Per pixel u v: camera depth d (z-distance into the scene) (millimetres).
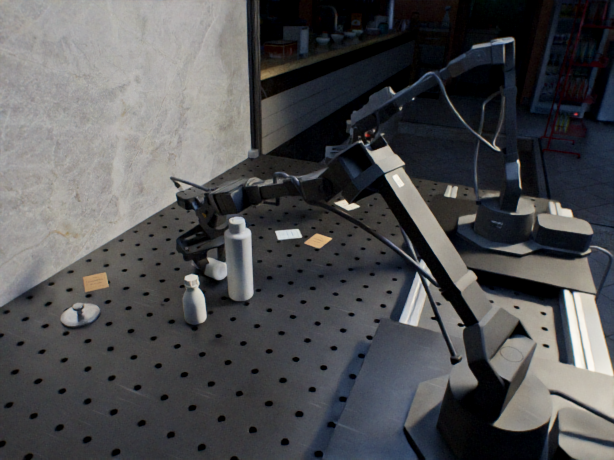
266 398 695
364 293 946
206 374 735
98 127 1006
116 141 1065
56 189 936
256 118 1635
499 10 8516
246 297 904
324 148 3053
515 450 523
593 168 3950
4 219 842
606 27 3817
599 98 5484
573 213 3096
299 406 684
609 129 5199
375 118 1073
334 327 848
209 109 1392
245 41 1505
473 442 539
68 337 800
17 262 885
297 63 2276
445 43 5986
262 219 1236
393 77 4602
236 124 1559
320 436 638
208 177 1463
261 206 1309
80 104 949
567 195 3380
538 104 5605
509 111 972
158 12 1106
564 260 1017
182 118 1278
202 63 1312
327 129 3033
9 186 838
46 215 926
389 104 1049
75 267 999
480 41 7122
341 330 849
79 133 962
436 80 986
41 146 884
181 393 698
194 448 615
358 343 811
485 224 1072
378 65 3893
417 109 5754
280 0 6378
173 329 829
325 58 2609
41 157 889
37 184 892
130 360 756
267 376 735
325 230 1190
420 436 589
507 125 986
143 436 629
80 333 810
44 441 615
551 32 5231
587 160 4145
